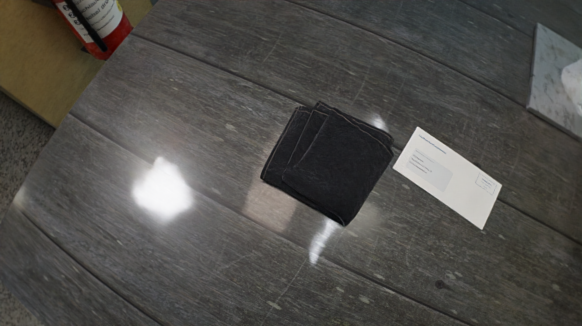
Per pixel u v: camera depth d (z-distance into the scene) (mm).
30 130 1502
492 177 604
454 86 677
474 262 549
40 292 541
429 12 754
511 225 568
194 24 752
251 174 619
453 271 545
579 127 620
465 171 607
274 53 713
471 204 584
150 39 742
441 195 592
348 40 722
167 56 721
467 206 583
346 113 658
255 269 559
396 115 654
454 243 563
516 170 607
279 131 648
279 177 591
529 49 717
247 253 569
